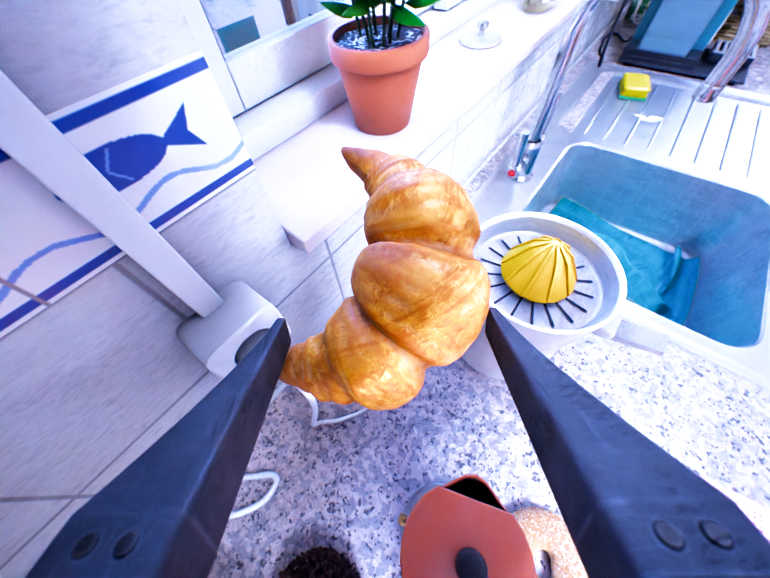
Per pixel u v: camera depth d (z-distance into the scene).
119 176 0.164
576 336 0.273
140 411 0.253
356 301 0.137
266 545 0.334
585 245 0.333
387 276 0.116
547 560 0.314
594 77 0.872
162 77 0.158
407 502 0.343
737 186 0.595
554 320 0.297
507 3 0.596
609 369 0.417
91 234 0.166
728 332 0.487
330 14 0.378
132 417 0.249
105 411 0.227
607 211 0.768
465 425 0.389
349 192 0.307
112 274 0.185
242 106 0.344
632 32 1.035
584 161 0.728
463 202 0.126
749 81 0.814
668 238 0.722
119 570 0.060
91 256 0.171
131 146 0.162
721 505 0.062
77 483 0.238
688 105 0.774
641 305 0.619
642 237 0.751
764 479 0.340
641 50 0.858
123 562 0.061
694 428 0.372
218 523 0.081
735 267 0.564
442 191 0.124
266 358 0.116
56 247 0.157
